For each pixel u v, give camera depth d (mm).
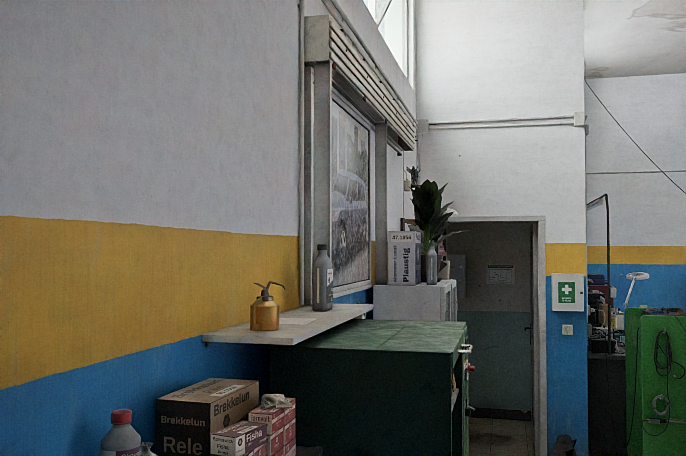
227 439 1245
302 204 2441
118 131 1315
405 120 4264
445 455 1681
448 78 5640
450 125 5624
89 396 1217
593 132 9780
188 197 1603
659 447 4718
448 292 3863
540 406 5376
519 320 6930
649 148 9585
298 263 2448
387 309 3568
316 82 2499
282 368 1795
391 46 5617
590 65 9102
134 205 1370
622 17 7219
